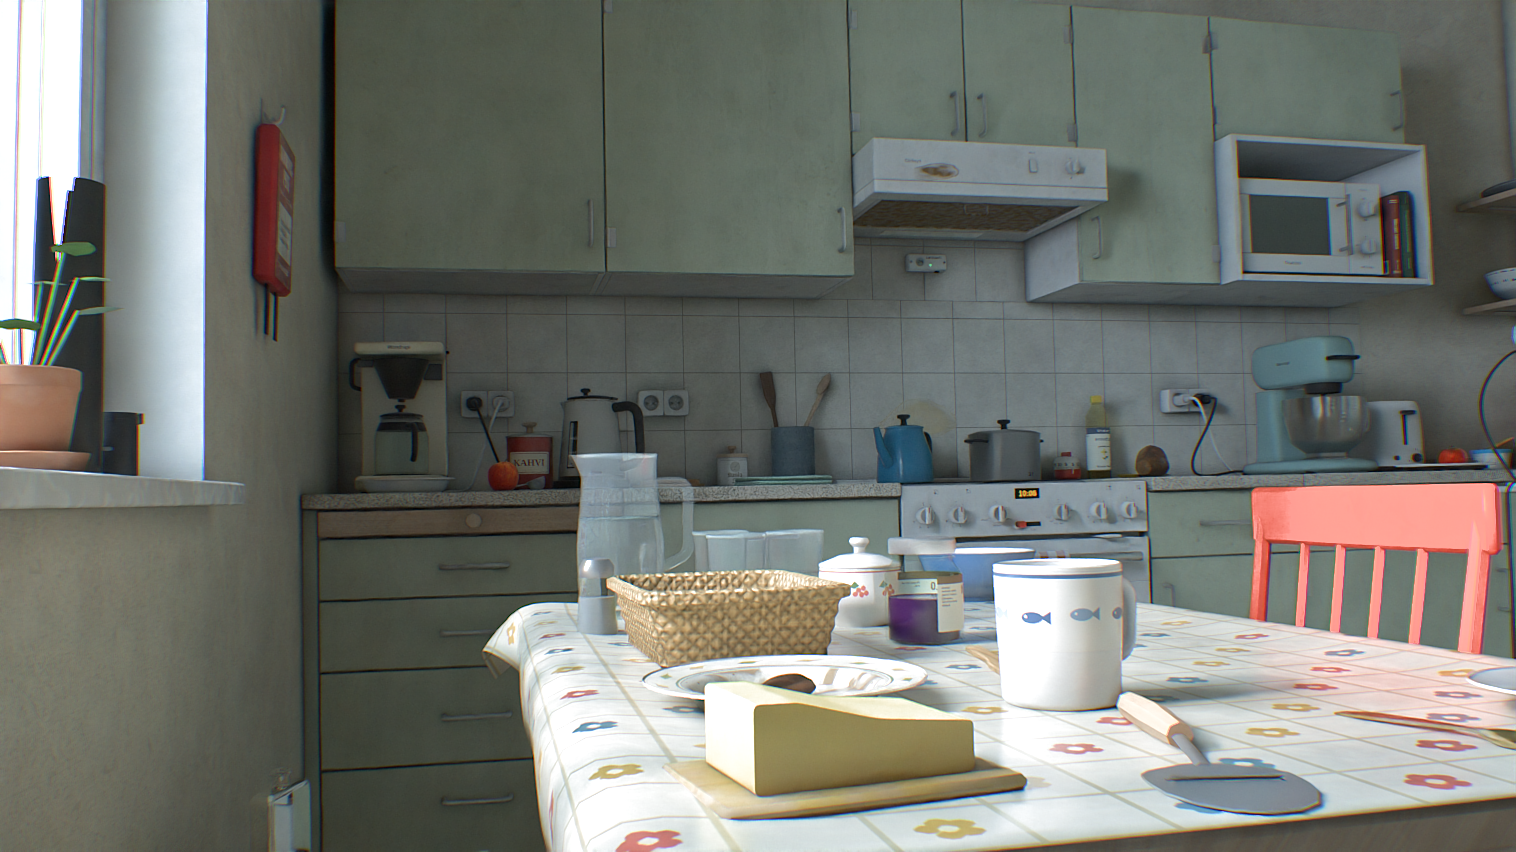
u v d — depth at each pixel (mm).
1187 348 3435
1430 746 613
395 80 2679
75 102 1425
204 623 1519
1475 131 3707
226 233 1674
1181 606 2730
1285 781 546
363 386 2745
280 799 1301
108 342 1501
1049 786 555
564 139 2754
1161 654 979
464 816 2366
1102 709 744
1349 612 2826
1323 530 1479
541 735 766
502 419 3007
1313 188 3140
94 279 1092
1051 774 578
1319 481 2804
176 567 1385
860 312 3227
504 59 2734
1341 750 611
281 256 1918
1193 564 2743
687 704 792
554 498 2419
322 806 2309
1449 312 3647
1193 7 3510
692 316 3127
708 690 580
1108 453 3262
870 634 1168
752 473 3138
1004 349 3312
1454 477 2888
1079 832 482
